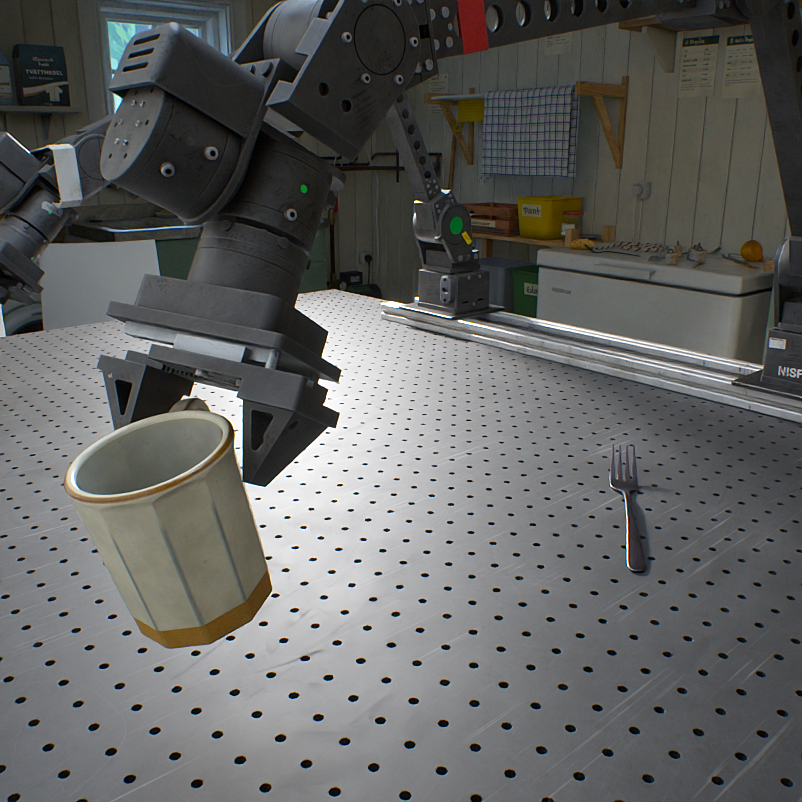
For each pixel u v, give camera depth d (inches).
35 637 20.10
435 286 53.95
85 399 39.52
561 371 44.56
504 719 17.27
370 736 16.76
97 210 136.85
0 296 34.06
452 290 52.45
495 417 36.91
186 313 14.83
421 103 157.92
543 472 30.62
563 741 16.60
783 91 28.88
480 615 21.19
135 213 141.28
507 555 24.35
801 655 19.37
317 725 17.08
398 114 47.66
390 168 164.36
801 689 18.12
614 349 47.39
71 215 36.48
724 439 34.09
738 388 38.02
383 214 174.58
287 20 15.60
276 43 15.89
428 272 54.18
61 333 53.84
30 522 26.39
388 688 18.29
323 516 26.94
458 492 28.84
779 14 26.73
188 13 142.11
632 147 122.32
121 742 16.52
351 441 33.87
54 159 34.07
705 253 99.47
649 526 26.19
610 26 120.93
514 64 137.33
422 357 47.52
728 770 15.73
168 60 13.12
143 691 18.12
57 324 99.79
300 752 16.30
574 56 127.26
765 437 34.32
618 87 119.10
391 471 30.72
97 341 51.55
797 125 29.58
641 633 20.36
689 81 112.34
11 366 45.59
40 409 37.98
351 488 29.17
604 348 44.85
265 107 14.45
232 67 13.93
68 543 24.99
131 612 15.11
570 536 25.54
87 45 129.01
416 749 16.39
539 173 123.65
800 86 28.71
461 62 147.12
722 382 38.61
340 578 23.03
